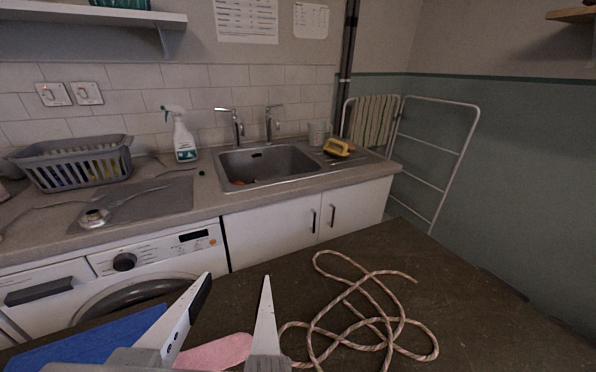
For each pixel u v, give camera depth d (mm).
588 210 907
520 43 993
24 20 746
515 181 1102
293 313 548
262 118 1241
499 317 543
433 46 1331
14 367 444
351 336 502
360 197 999
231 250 822
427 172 1525
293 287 612
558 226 995
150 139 1058
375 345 478
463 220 1367
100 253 620
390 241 775
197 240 732
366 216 1087
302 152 1127
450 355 471
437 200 1497
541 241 1057
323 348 481
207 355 464
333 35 1205
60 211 662
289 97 1251
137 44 894
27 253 531
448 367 452
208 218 719
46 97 841
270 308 128
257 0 992
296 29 1113
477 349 482
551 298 1064
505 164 1125
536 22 937
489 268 1286
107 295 704
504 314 550
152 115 1017
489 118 1149
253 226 814
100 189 770
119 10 669
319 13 1124
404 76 1538
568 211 958
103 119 950
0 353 467
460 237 1404
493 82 1106
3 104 810
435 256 716
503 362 461
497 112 1114
